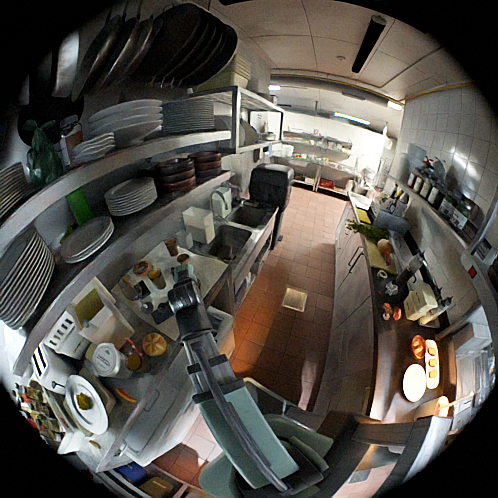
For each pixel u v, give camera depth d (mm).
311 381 1086
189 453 529
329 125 3470
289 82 1713
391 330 576
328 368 985
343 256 1743
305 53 892
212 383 190
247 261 1206
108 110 253
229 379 224
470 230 303
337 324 1235
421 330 529
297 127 3882
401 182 888
